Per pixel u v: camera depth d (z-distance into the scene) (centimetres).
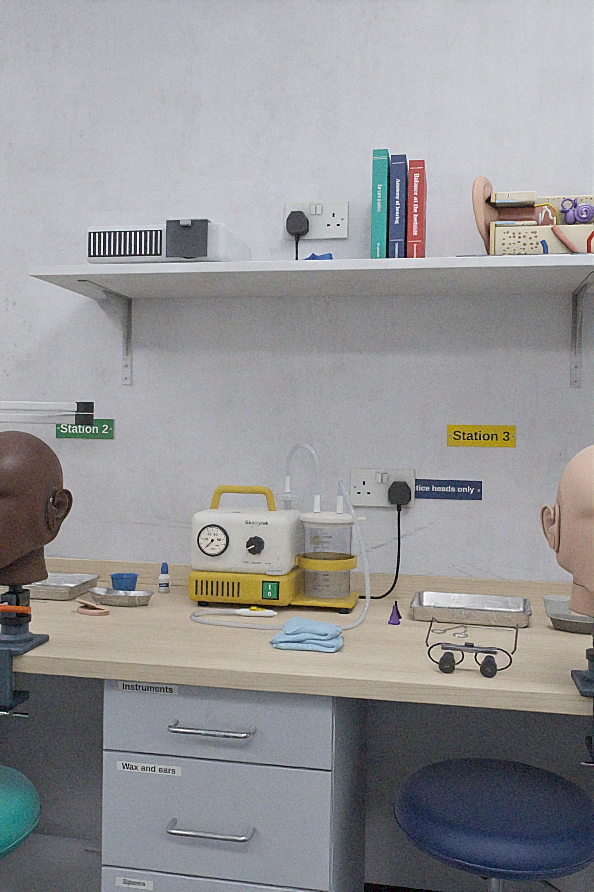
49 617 156.5
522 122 177.0
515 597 168.2
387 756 184.6
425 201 169.9
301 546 176.7
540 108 176.3
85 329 196.0
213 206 189.8
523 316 177.7
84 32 194.8
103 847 133.5
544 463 177.4
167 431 192.7
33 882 172.3
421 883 183.7
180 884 131.2
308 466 186.8
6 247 199.3
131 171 193.2
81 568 193.7
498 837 123.9
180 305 191.6
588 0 174.2
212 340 190.4
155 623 153.2
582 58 174.6
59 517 132.8
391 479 182.4
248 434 189.2
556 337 176.5
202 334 190.8
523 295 177.6
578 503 111.1
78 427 196.5
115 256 166.3
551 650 139.0
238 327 189.2
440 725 182.4
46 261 197.5
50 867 178.2
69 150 196.0
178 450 192.3
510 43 177.2
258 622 155.3
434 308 181.1
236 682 124.8
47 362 197.9
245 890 129.3
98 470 196.0
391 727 184.3
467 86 179.0
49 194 197.1
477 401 179.7
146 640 140.9
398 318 182.5
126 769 132.5
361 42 183.0
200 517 166.7
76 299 196.3
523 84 176.9
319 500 170.1
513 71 177.2
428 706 182.8
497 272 154.4
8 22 198.3
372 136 182.9
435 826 128.3
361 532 184.8
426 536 182.2
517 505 178.6
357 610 167.1
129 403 194.3
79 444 196.8
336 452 185.5
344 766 141.6
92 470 196.3
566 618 154.9
